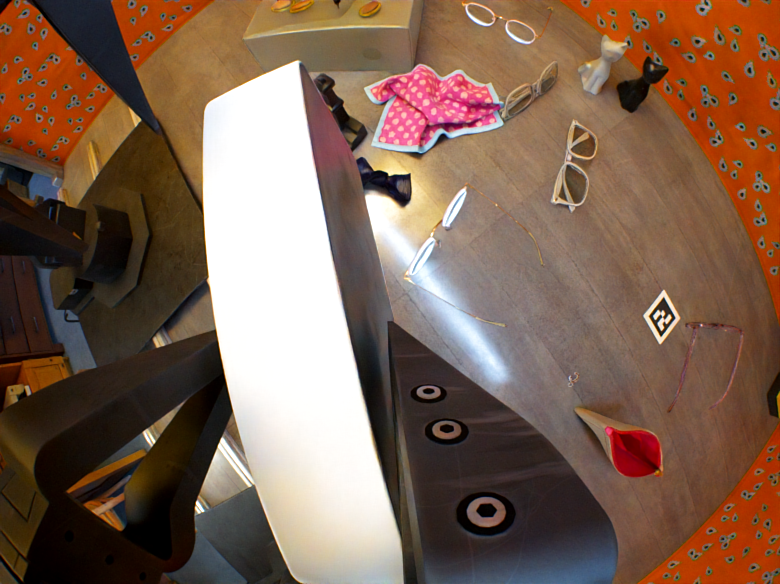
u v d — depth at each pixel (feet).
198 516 1.344
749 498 0.811
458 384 0.178
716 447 1.070
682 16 0.679
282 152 0.236
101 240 1.201
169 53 1.604
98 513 2.684
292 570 0.199
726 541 0.737
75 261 1.133
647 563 1.077
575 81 1.267
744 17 0.350
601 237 1.239
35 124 1.223
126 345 1.426
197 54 1.559
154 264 1.412
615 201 1.232
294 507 0.205
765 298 1.050
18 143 1.179
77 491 2.742
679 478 1.104
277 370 0.218
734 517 0.822
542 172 1.282
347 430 0.205
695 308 1.150
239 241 0.233
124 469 3.988
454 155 1.333
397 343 0.247
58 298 1.328
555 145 1.277
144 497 0.173
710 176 1.143
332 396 0.209
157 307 1.400
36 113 1.167
